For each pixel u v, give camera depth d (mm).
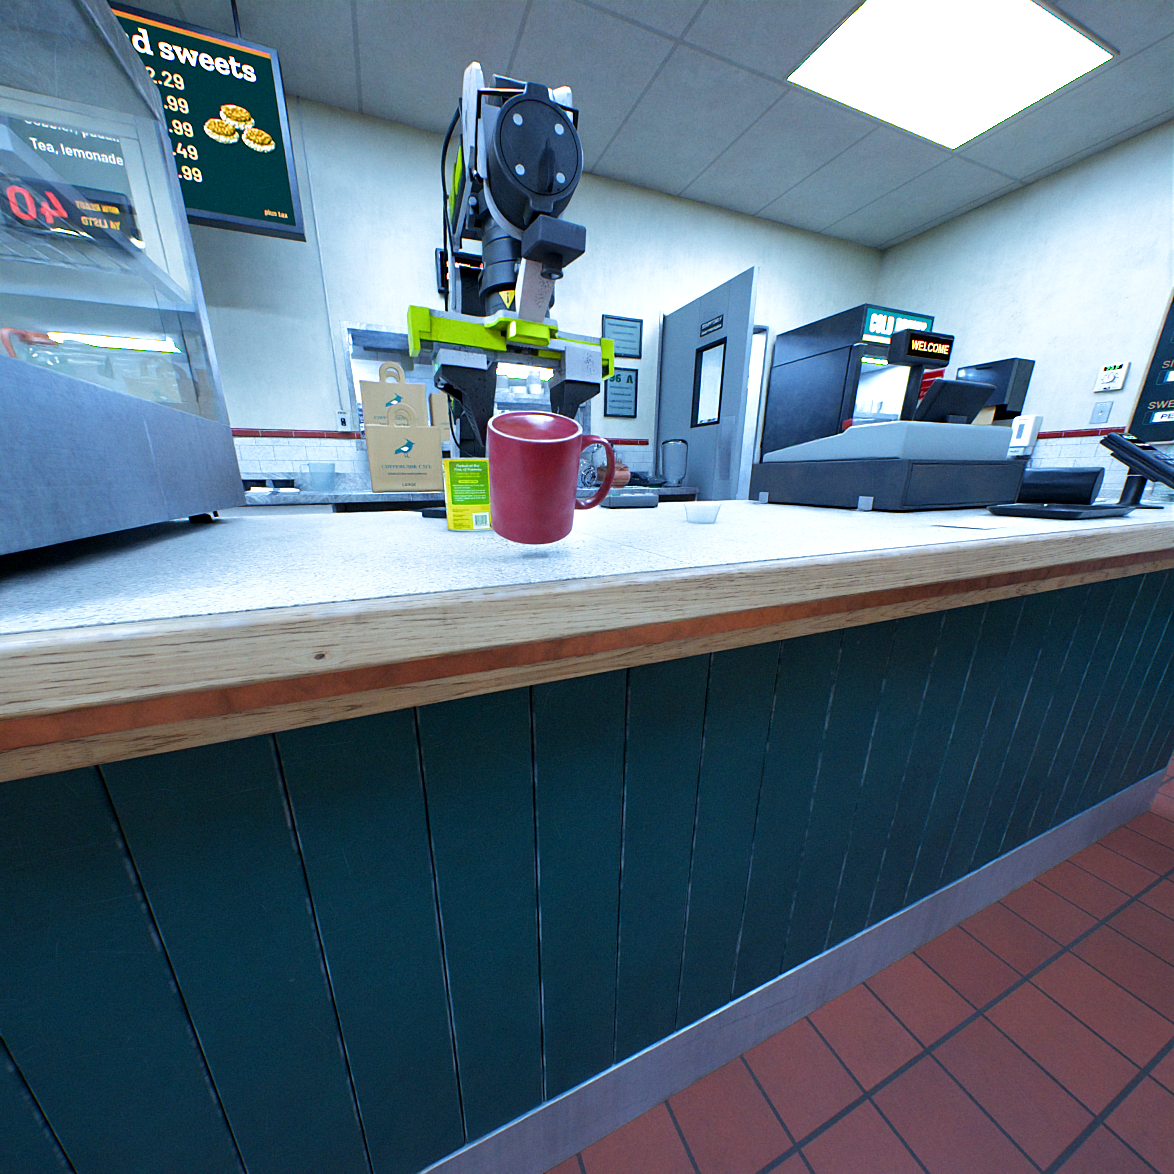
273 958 388
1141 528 640
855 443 953
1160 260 2265
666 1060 669
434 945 451
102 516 419
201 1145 411
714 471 2662
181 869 340
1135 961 895
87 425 413
